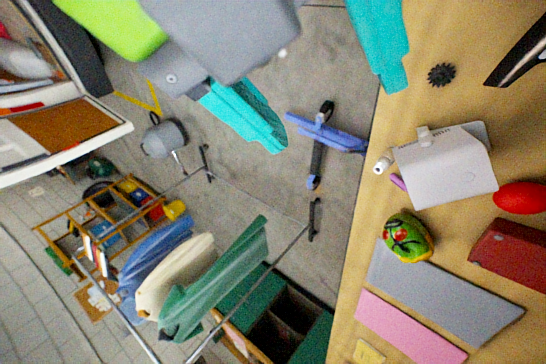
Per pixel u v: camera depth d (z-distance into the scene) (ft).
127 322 6.265
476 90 1.648
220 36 0.267
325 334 9.829
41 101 9.192
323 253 9.005
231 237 13.489
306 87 5.944
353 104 5.455
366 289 3.395
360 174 6.276
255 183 9.365
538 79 1.524
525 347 2.469
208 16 0.250
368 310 3.521
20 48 9.993
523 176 1.756
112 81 12.443
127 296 6.920
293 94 6.269
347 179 6.605
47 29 8.623
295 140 7.012
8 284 15.065
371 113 5.317
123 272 6.499
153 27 0.321
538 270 1.881
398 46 0.422
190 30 0.259
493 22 1.500
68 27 8.612
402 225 2.237
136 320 12.269
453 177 1.492
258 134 0.549
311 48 5.390
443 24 1.589
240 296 11.075
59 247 16.374
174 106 10.077
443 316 2.737
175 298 5.726
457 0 1.526
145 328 12.607
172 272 6.399
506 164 1.762
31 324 13.413
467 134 1.554
